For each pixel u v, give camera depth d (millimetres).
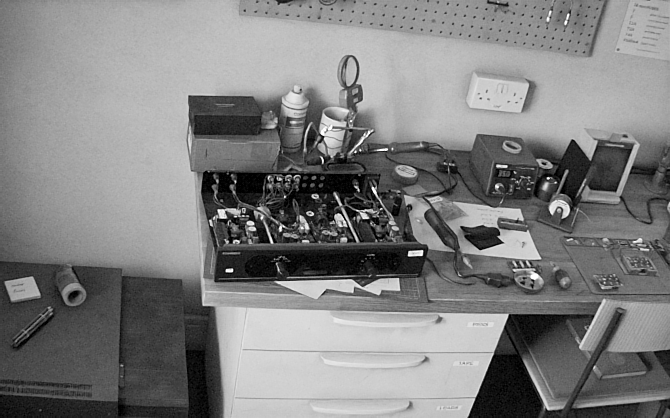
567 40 2157
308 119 2193
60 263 2313
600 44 2205
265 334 1734
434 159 2247
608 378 2044
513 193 2134
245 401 1837
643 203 2267
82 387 1815
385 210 1997
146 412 1852
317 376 1827
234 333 1869
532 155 2155
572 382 2015
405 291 1748
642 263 1968
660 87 2314
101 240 2294
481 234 1942
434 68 2169
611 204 2226
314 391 1853
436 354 1850
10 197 2168
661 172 2327
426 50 2137
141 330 2024
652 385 2051
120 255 2332
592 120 2340
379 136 2257
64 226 2248
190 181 2238
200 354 2542
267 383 1815
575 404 1981
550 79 2242
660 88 2316
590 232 2084
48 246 2275
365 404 1888
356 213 1919
